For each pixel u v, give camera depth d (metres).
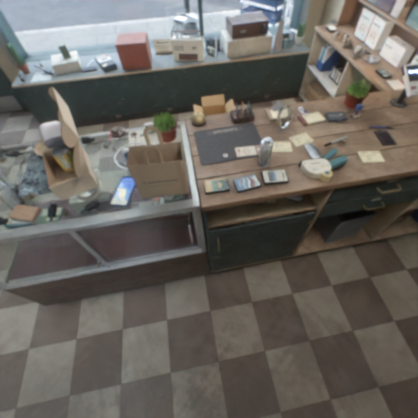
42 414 1.380
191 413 1.366
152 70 2.522
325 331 1.584
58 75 2.495
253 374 1.462
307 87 2.870
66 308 1.707
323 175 1.059
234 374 1.464
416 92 1.279
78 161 0.928
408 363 1.473
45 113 2.684
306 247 1.810
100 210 1.582
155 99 2.792
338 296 1.707
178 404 1.390
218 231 1.262
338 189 1.144
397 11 1.817
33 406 1.402
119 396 1.418
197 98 2.880
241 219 1.272
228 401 1.392
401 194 1.308
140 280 1.588
